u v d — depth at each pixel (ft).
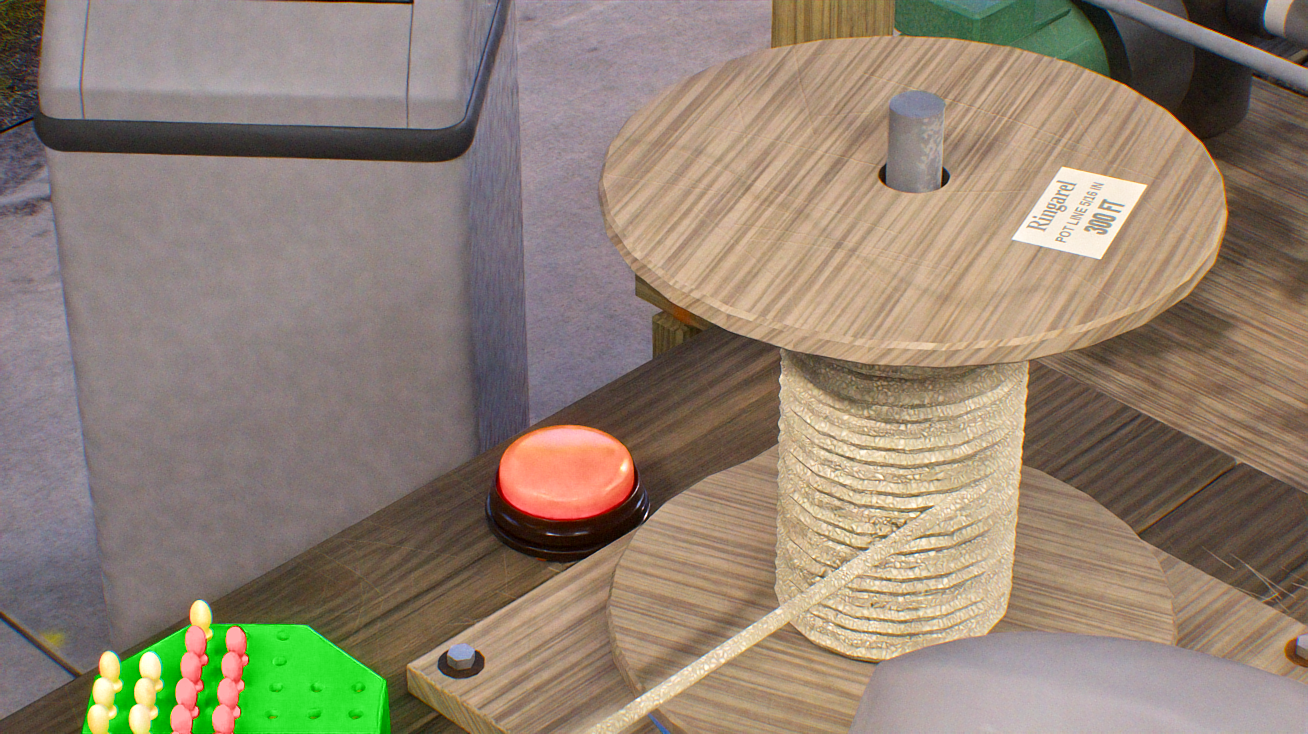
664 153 4.359
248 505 8.336
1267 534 5.176
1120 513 5.233
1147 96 8.171
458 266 7.873
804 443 4.439
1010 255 4.112
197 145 7.679
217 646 4.725
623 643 4.637
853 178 4.295
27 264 11.039
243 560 8.445
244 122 7.656
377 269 7.872
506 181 8.626
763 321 3.976
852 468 4.383
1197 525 5.200
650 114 4.461
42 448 10.013
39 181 11.573
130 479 8.320
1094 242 4.139
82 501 9.753
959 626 4.561
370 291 7.912
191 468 8.281
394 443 8.178
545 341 10.573
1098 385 7.595
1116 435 5.439
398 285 7.894
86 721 4.565
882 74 4.569
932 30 7.841
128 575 8.511
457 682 4.751
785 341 3.969
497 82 8.320
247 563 8.450
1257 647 4.813
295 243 7.847
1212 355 7.713
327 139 7.642
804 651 4.618
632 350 10.522
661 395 5.556
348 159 7.687
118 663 4.604
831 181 4.287
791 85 4.538
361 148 7.646
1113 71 8.122
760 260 4.102
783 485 4.579
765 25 12.679
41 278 10.953
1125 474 5.334
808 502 4.490
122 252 7.905
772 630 4.141
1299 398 7.540
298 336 8.009
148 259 7.910
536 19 12.735
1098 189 4.265
